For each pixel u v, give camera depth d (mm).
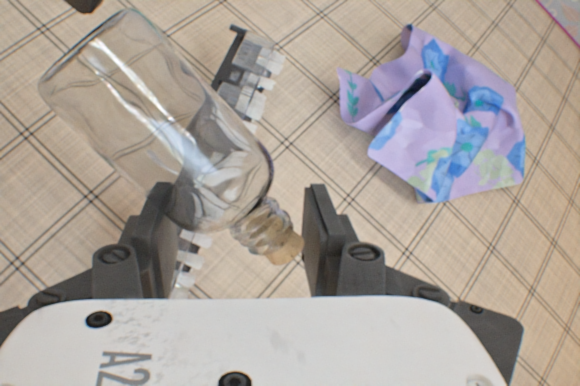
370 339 83
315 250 141
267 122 379
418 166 366
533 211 459
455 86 433
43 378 69
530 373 400
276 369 74
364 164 399
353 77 378
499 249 427
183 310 90
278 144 376
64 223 302
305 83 403
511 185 419
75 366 72
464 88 423
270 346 80
